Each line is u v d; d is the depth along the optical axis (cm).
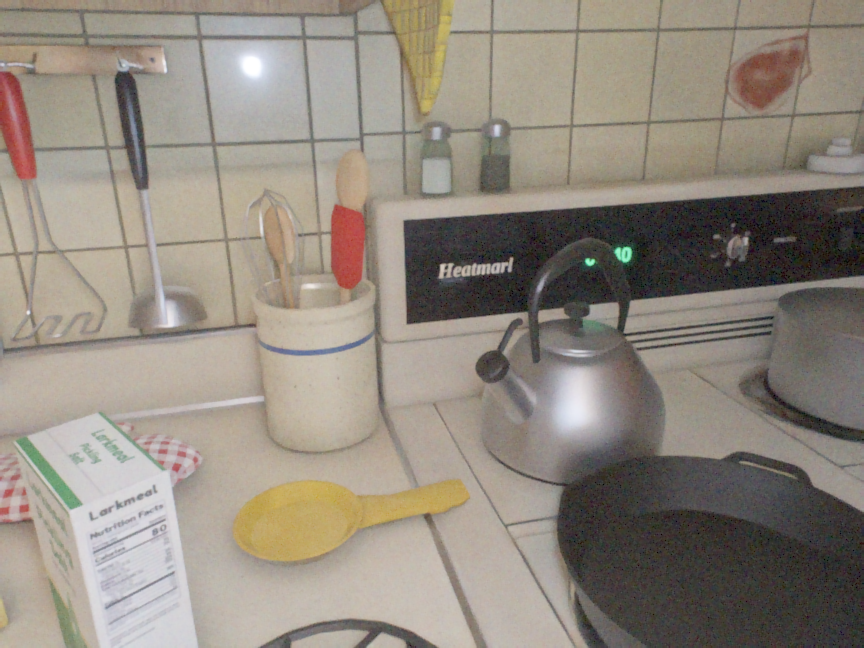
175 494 67.2
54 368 78.3
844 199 92.1
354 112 78.1
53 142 71.5
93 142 72.4
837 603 51.5
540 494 67.8
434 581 54.9
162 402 82.8
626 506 61.6
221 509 64.7
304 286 79.9
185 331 82.1
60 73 69.2
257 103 75.1
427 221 78.2
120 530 38.9
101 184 73.9
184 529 61.9
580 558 55.9
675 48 85.5
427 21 59.2
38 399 79.0
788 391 81.9
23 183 67.2
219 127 75.0
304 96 76.1
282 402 72.5
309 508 63.7
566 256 66.1
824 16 89.2
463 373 87.4
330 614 51.8
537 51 81.1
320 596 53.6
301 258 82.2
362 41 75.8
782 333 82.7
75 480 39.5
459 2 77.1
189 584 55.2
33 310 76.6
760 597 52.1
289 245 74.6
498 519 64.1
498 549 60.1
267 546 58.7
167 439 69.4
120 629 40.5
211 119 75.0
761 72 89.4
